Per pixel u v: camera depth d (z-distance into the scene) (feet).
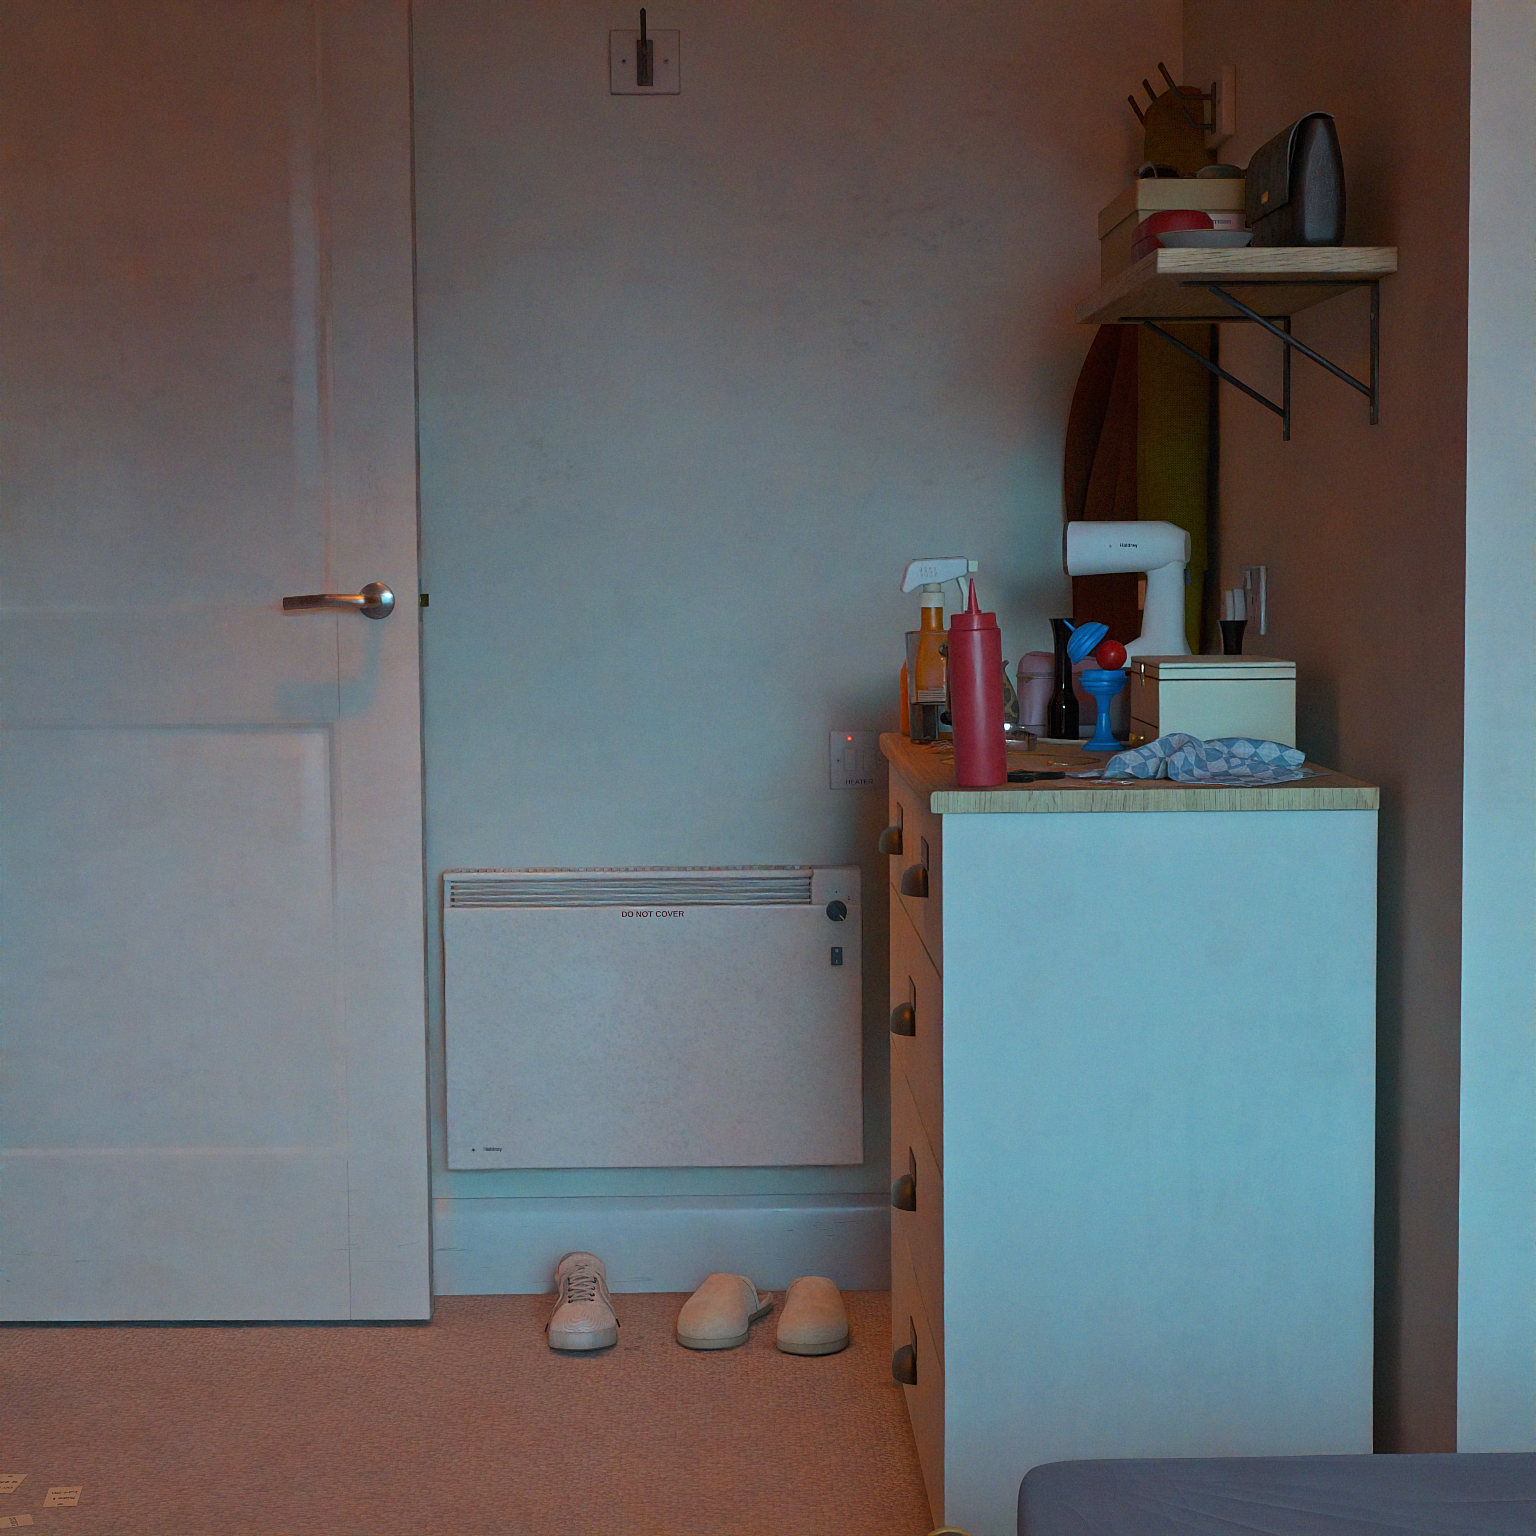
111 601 13.257
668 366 13.801
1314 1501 5.667
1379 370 9.728
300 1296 13.458
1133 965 9.467
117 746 13.296
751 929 13.712
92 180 13.097
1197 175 11.269
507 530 13.846
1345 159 10.222
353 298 13.109
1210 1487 5.756
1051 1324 9.551
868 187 13.755
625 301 13.775
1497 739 8.670
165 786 13.297
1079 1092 9.495
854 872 13.713
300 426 13.168
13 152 13.094
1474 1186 8.770
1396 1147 9.584
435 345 13.775
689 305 13.782
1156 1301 9.552
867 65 13.713
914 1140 10.918
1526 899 8.707
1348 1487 5.747
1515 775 8.679
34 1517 10.860
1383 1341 9.798
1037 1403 9.570
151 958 13.358
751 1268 14.073
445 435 13.807
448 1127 13.758
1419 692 9.213
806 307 13.792
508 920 13.688
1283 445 11.386
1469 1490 5.722
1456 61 8.685
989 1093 9.490
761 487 13.852
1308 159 9.525
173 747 13.291
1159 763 9.768
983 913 9.446
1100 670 11.297
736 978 13.728
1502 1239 8.784
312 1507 10.949
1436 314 8.953
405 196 13.071
